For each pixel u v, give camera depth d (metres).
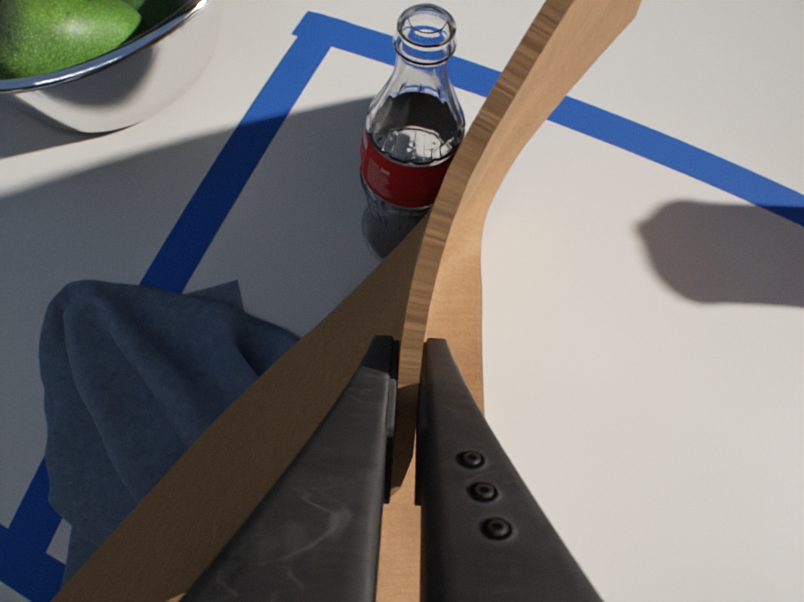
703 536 0.319
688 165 0.407
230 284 0.367
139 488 0.305
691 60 0.445
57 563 0.307
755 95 0.435
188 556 0.134
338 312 0.247
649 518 0.322
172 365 0.325
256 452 0.166
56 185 0.393
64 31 0.310
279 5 0.454
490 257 0.378
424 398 0.097
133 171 0.397
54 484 0.313
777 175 0.408
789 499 0.326
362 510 0.073
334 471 0.079
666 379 0.352
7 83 0.296
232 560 0.065
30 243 0.377
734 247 0.385
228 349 0.332
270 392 0.213
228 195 0.390
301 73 0.428
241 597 0.060
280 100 0.419
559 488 0.328
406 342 0.100
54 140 0.407
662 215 0.392
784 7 0.477
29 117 0.414
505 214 0.389
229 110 0.416
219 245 0.378
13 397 0.340
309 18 0.449
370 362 0.105
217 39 0.417
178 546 0.143
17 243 0.377
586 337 0.360
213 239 0.379
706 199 0.398
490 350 0.356
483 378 0.350
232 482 0.158
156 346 0.331
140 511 0.196
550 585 0.063
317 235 0.381
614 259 0.379
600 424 0.342
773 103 0.433
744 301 0.371
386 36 0.443
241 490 0.149
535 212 0.390
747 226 0.391
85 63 0.300
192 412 0.314
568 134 0.414
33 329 0.355
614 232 0.386
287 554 0.066
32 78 0.297
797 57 0.454
